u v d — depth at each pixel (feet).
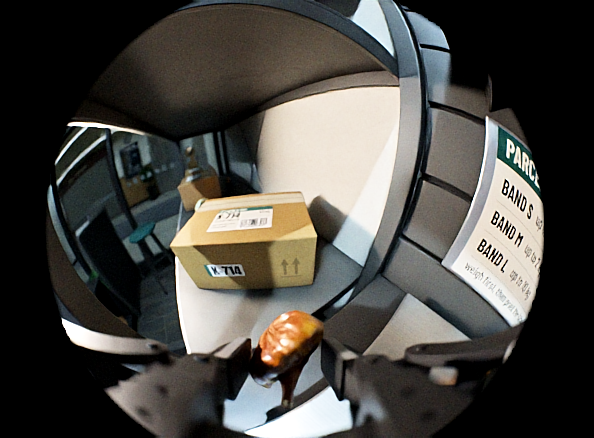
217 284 0.845
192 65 0.256
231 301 0.816
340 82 0.570
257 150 1.886
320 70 0.500
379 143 0.641
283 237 0.691
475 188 0.275
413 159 0.442
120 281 2.333
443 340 0.309
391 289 0.765
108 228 2.318
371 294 0.759
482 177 0.224
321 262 1.078
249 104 1.219
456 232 0.400
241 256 0.721
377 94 0.497
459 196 0.357
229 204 1.010
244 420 0.235
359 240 1.020
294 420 0.198
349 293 1.311
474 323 0.279
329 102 0.752
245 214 0.876
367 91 0.527
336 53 0.309
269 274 0.817
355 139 0.748
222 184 2.776
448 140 0.307
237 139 2.447
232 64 0.361
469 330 0.299
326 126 0.870
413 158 0.440
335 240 1.245
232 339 0.620
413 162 0.447
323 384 0.399
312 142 1.041
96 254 1.510
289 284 0.888
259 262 0.755
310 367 0.471
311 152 1.095
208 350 0.544
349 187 0.935
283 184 1.635
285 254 0.738
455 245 0.402
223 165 4.415
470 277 0.336
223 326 0.676
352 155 0.816
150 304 3.101
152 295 3.396
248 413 0.270
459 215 0.372
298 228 0.747
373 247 0.781
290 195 1.092
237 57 0.311
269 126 1.427
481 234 0.278
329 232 1.276
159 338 2.314
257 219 0.824
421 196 0.511
